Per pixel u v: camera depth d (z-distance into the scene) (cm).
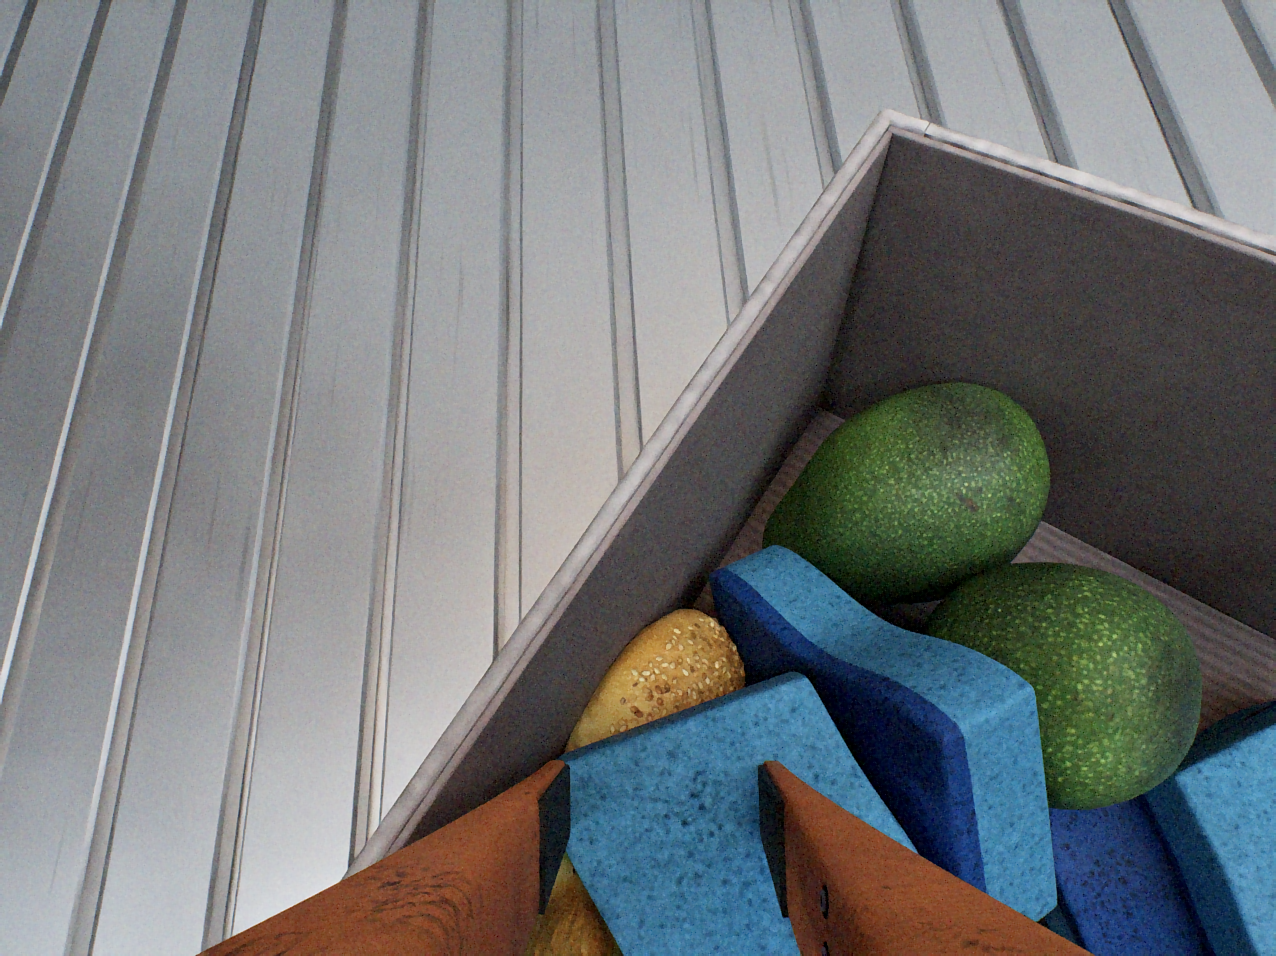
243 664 31.4
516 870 12.0
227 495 34.2
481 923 9.8
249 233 39.9
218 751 30.1
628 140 39.4
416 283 37.5
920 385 26.9
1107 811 23.2
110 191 42.1
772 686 18.1
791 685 17.9
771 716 17.8
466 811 16.7
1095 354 21.3
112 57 46.3
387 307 37.1
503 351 36.0
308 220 40.4
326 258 38.7
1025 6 39.9
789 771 15.9
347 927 7.9
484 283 37.0
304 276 39.4
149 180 42.1
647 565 19.7
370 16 45.1
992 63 38.7
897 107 38.3
